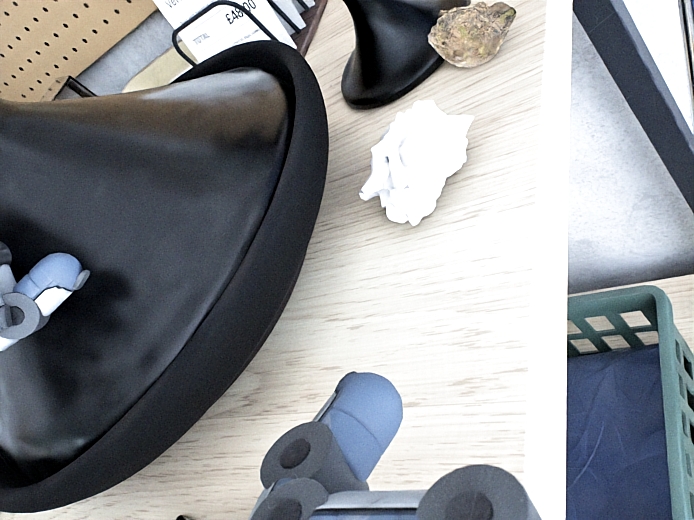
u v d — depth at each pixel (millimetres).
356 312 278
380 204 310
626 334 782
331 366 271
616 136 701
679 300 825
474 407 212
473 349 225
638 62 537
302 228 269
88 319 266
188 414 255
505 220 248
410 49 347
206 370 245
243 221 267
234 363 258
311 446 133
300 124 281
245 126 300
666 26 575
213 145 292
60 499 262
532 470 189
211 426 306
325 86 425
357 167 343
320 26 490
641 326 761
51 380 272
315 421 141
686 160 622
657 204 783
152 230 270
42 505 267
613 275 937
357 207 322
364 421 138
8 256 260
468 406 213
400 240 285
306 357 285
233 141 293
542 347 214
